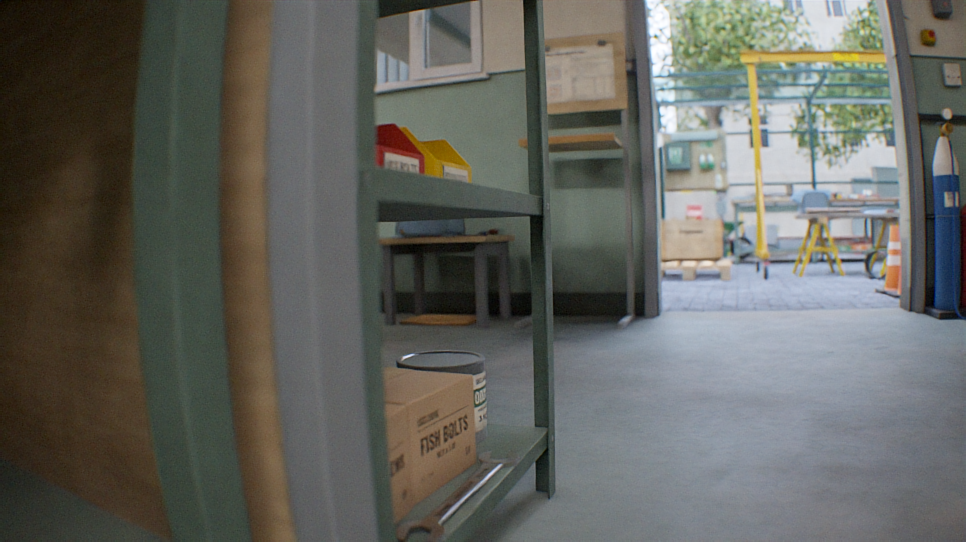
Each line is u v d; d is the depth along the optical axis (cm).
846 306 326.6
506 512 95.4
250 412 43.2
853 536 73.1
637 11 315.9
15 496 43.9
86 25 49.8
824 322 273.4
